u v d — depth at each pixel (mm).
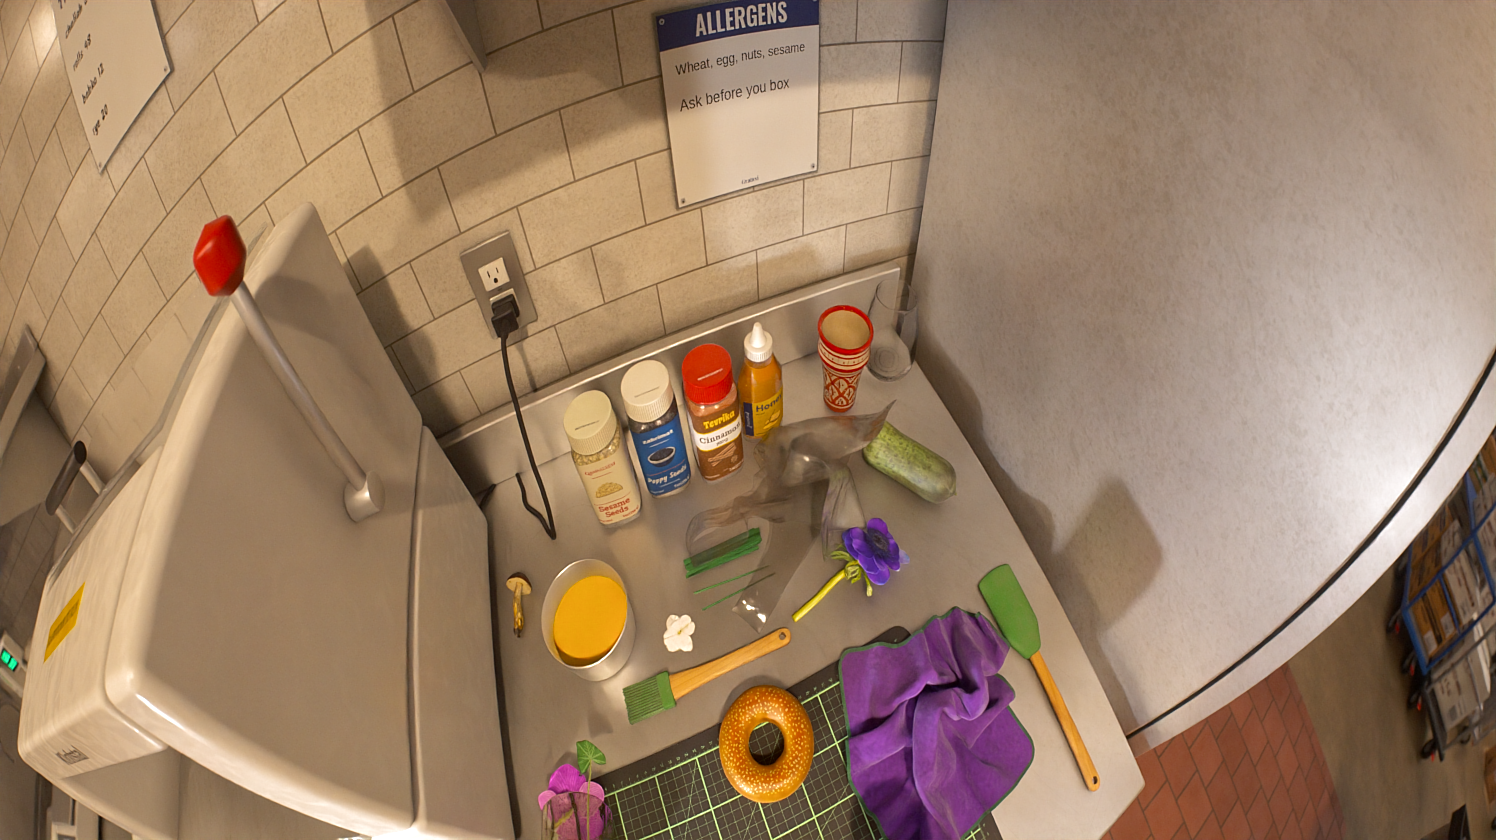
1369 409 143
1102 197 374
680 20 431
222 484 162
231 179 274
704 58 469
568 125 461
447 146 411
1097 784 414
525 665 545
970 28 459
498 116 419
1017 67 418
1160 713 413
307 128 308
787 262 702
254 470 194
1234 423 284
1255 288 236
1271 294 221
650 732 505
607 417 540
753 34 469
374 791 236
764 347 602
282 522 216
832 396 704
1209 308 288
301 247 268
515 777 474
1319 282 172
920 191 703
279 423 227
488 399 634
